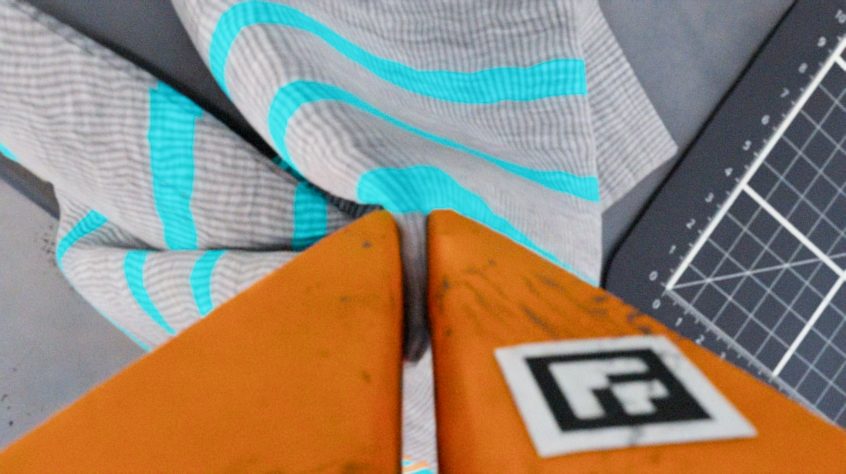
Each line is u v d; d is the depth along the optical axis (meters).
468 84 0.186
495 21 0.190
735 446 0.051
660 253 0.225
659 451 0.051
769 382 0.240
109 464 0.051
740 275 0.232
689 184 0.224
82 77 0.147
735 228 0.230
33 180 0.285
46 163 0.164
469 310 0.074
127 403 0.059
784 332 0.239
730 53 0.226
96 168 0.159
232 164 0.155
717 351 0.234
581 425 0.054
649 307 0.226
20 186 0.256
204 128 0.153
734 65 0.227
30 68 0.146
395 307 0.082
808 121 0.232
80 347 0.265
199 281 0.151
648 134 0.218
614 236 0.224
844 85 0.233
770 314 0.237
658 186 0.226
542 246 0.155
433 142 0.145
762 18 0.227
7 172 0.260
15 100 0.150
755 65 0.225
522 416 0.056
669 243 0.225
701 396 0.057
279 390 0.060
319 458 0.052
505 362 0.063
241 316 0.073
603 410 0.055
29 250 0.258
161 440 0.054
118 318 0.206
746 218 0.230
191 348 0.067
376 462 0.055
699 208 0.226
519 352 0.064
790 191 0.233
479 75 0.187
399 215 0.102
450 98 0.182
